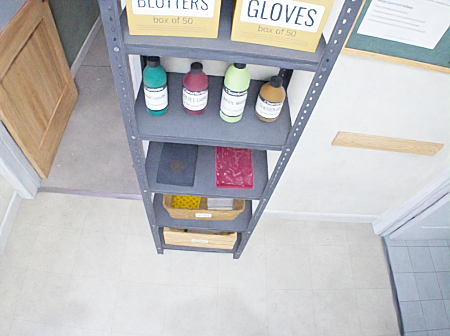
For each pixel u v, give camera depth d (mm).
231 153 1284
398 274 1964
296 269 1932
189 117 959
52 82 2077
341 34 602
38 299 1651
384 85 1104
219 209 1405
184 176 1202
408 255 2050
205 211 1397
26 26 1626
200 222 1517
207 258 1919
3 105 1502
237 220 1543
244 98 891
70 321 1611
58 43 2067
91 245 1877
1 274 1695
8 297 1629
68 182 2104
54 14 2180
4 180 1785
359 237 2098
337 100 1186
